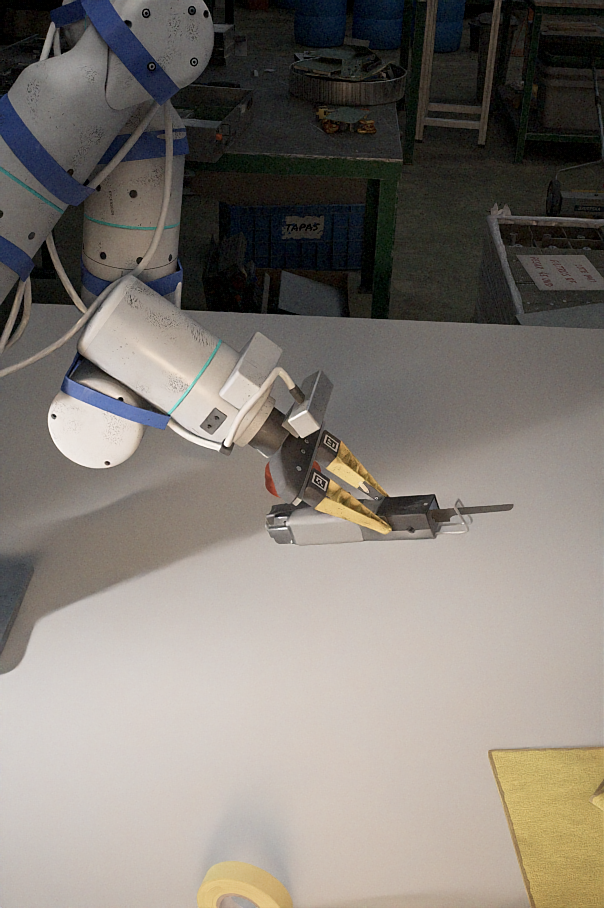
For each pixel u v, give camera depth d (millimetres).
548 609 1379
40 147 1016
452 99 7146
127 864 1032
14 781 1113
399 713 1213
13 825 1066
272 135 3039
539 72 5892
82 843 1050
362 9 8324
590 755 1165
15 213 1031
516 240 3683
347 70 3331
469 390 1882
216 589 1390
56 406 1139
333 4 8294
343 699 1229
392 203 2945
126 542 1470
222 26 3806
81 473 1614
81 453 1156
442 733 1190
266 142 2976
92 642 1297
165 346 1106
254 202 4314
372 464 1663
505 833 1077
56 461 1640
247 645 1301
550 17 9996
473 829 1080
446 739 1182
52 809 1084
